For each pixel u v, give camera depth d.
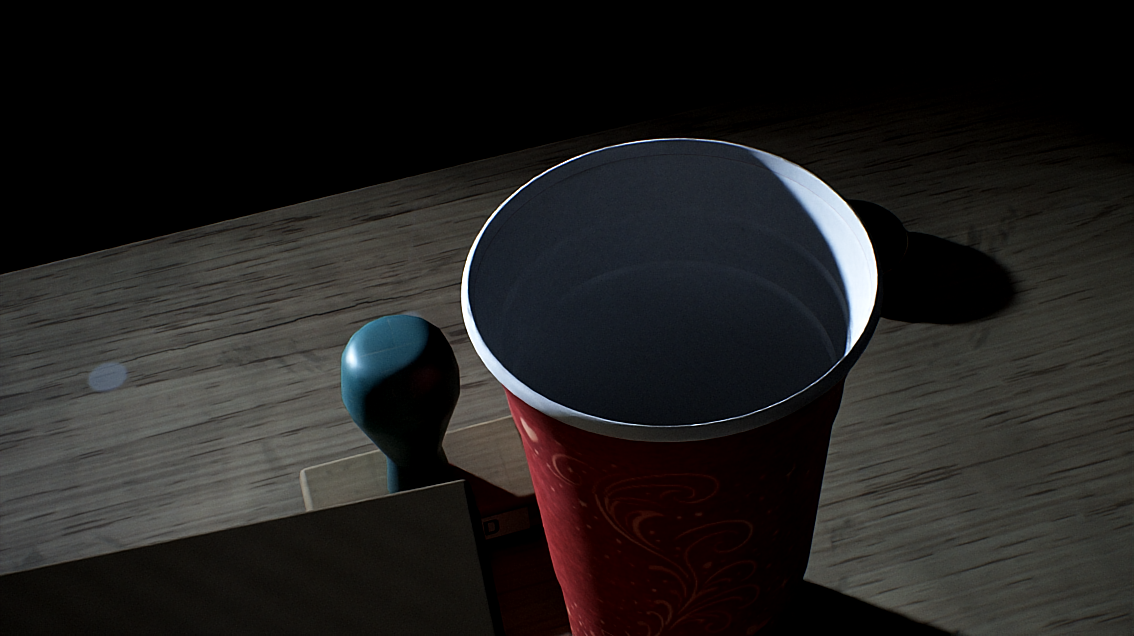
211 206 1.781
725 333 0.398
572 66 1.887
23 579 0.226
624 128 0.552
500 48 1.917
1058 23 0.571
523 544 0.448
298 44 1.948
